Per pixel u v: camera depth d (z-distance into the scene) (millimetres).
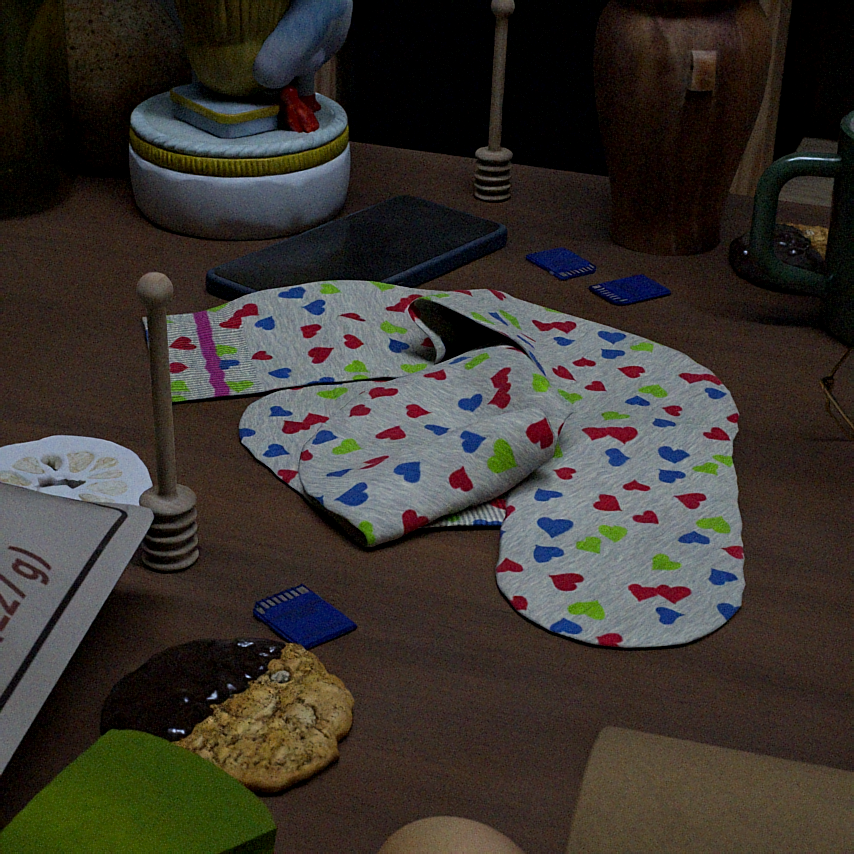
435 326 800
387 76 2264
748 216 975
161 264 895
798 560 665
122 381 780
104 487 685
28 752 554
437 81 2244
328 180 933
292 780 539
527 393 726
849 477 721
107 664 596
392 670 597
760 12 880
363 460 706
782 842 403
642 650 611
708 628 620
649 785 417
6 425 742
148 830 457
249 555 658
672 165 892
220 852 451
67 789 469
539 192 999
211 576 645
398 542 668
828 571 658
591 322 840
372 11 2233
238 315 827
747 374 802
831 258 827
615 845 406
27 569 555
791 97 2587
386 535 660
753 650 613
